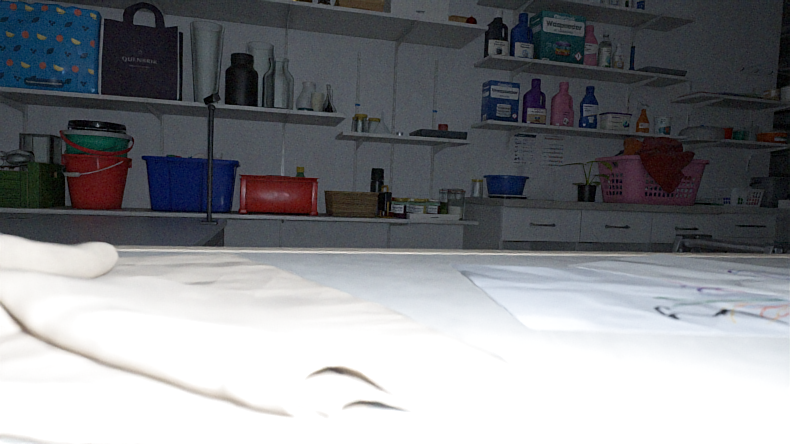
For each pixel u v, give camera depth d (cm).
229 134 273.0
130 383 14.4
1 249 22.3
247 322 20.2
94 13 220.4
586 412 14.7
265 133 277.6
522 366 18.4
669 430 13.7
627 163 287.4
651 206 278.3
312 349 12.3
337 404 12.3
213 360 12.7
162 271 33.5
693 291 35.3
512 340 21.7
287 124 280.1
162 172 235.5
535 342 21.6
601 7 296.6
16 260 23.2
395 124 295.1
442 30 267.5
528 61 286.0
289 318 21.6
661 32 335.1
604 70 298.6
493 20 289.2
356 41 286.4
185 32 264.3
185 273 32.9
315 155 285.0
